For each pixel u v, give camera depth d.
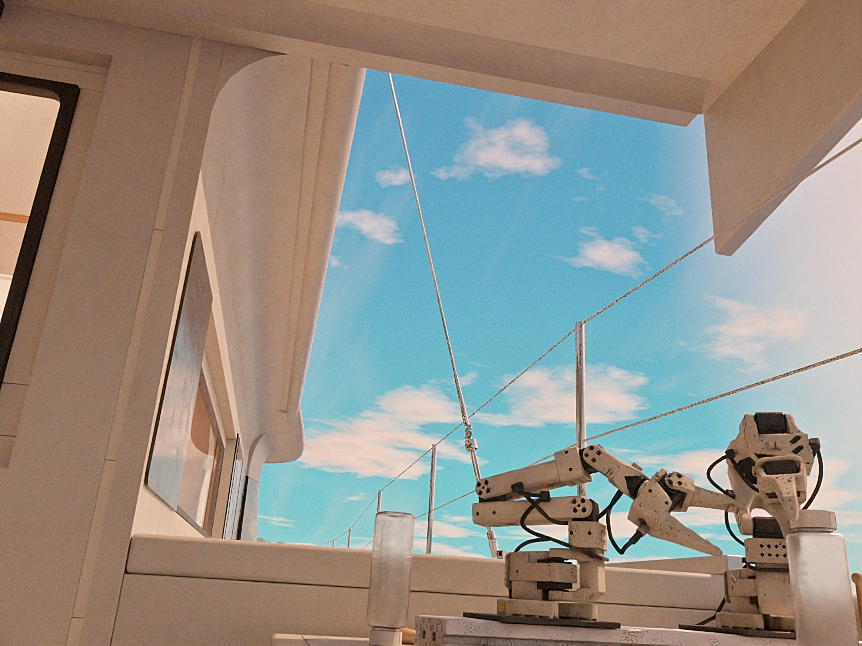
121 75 1.397
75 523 1.129
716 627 0.905
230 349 2.502
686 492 0.817
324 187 1.971
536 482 0.865
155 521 1.363
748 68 1.495
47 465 1.148
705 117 1.639
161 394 1.250
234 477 3.568
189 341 1.463
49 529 1.119
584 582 0.823
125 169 1.336
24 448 1.149
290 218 2.159
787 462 0.810
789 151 1.331
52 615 1.083
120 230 1.296
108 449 1.174
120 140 1.353
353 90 1.594
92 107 1.409
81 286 1.250
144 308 1.260
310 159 1.874
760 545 0.892
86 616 1.091
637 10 1.378
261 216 2.094
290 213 2.130
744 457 0.961
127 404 1.202
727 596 0.969
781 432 0.873
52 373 1.195
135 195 1.323
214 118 1.451
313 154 1.851
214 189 1.592
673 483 0.816
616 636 0.816
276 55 1.485
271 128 1.714
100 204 1.305
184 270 1.330
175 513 1.955
